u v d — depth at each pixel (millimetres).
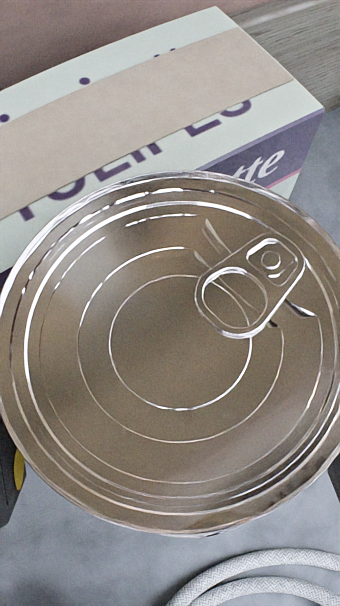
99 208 135
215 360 121
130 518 110
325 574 283
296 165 214
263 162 196
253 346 122
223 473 113
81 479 114
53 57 231
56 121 178
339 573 283
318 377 119
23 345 125
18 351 124
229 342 123
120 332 125
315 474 111
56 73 187
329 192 377
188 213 134
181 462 114
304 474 111
